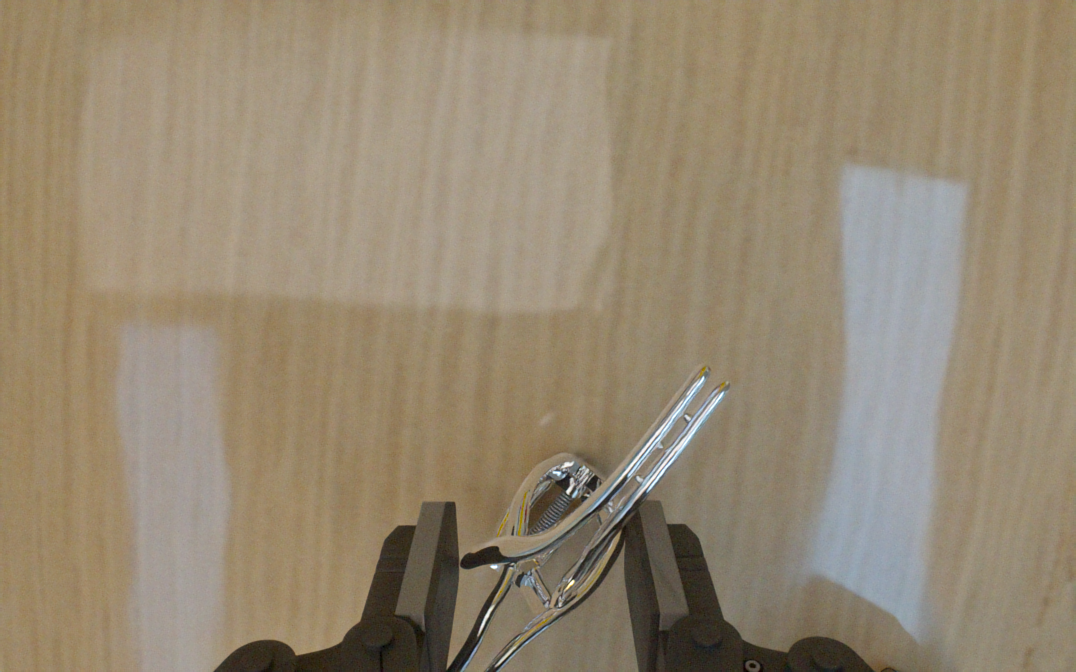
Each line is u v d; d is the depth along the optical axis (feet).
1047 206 0.576
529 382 0.622
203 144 0.620
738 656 0.371
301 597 0.658
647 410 0.618
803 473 0.614
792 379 0.606
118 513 0.663
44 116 0.628
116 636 0.678
